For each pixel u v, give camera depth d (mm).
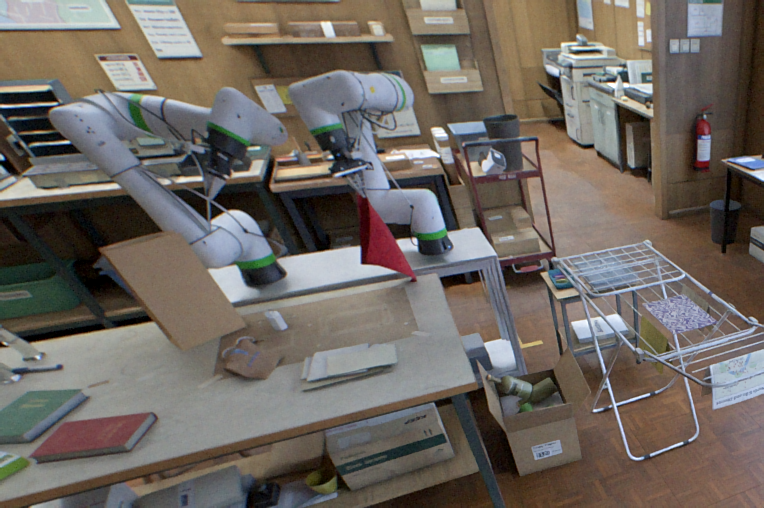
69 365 1611
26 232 2568
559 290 2582
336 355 1637
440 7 3186
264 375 1580
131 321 3272
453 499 2217
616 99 5377
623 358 3064
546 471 2353
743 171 3552
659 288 3766
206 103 3012
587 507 2198
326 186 2980
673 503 2224
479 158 3349
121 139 1611
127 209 3133
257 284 2004
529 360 3029
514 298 3605
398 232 3889
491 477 1932
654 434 2558
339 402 1499
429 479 2008
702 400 2773
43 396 1446
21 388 1519
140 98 1613
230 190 2829
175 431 1392
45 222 2808
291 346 1715
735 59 4251
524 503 2208
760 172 3517
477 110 3645
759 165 3608
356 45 3154
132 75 2811
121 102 1600
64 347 1686
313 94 1598
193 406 1472
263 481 1983
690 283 3838
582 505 2206
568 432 2274
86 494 1727
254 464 2050
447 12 3185
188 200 3235
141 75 2826
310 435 2162
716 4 3926
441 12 3172
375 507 2175
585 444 2494
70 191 2541
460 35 3341
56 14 2577
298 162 3176
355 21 3088
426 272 2177
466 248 2317
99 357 1647
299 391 1535
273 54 3015
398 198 2106
